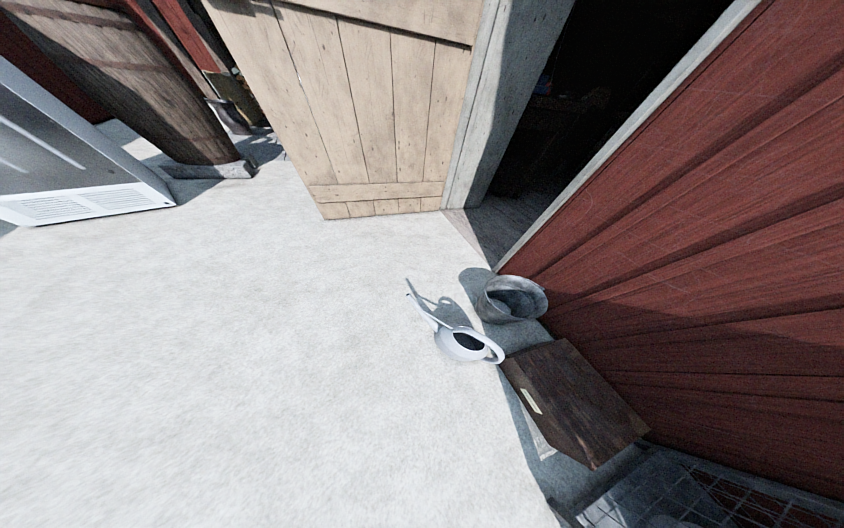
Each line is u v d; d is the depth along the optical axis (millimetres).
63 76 1916
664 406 560
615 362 651
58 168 879
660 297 495
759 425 411
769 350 372
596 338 688
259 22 570
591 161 527
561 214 667
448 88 860
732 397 429
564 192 618
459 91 883
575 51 3614
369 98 804
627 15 2929
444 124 991
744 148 330
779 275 340
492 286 866
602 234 565
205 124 1292
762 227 341
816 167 288
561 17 778
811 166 291
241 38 584
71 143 851
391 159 1067
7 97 710
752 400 405
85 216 1033
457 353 636
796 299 333
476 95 928
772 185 322
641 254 504
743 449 443
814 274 313
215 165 1466
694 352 468
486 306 751
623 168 485
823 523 376
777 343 362
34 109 753
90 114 2035
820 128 278
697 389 484
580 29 3355
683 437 541
